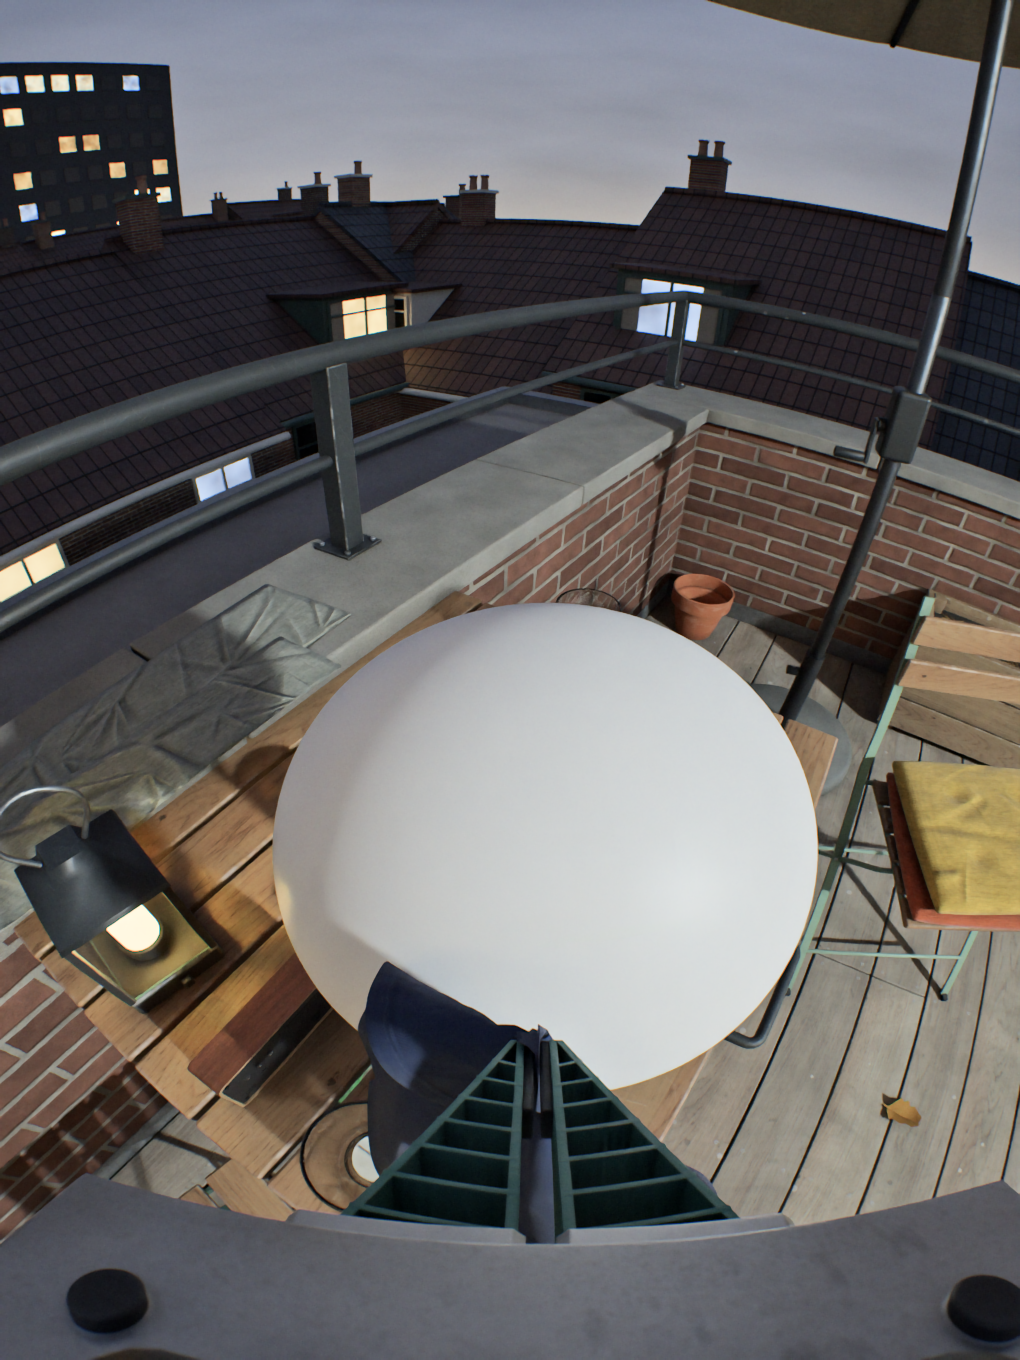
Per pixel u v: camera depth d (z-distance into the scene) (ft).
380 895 0.651
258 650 2.668
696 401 6.149
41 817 1.883
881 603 6.175
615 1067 0.647
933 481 5.087
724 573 7.090
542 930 0.601
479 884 0.617
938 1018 3.526
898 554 5.770
